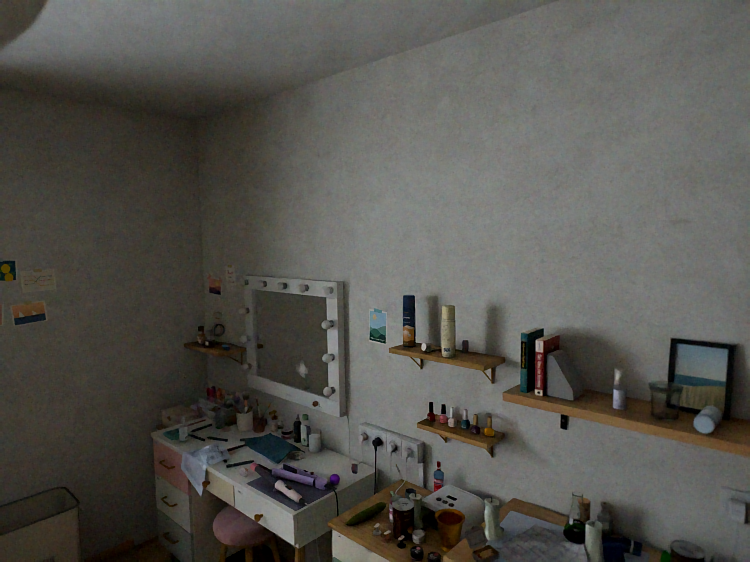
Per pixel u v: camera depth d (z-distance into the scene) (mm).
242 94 2577
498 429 1847
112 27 1734
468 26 1773
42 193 2535
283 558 2828
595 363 1594
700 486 1423
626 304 1519
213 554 2594
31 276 2516
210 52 1984
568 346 1648
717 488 1395
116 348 2834
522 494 1801
